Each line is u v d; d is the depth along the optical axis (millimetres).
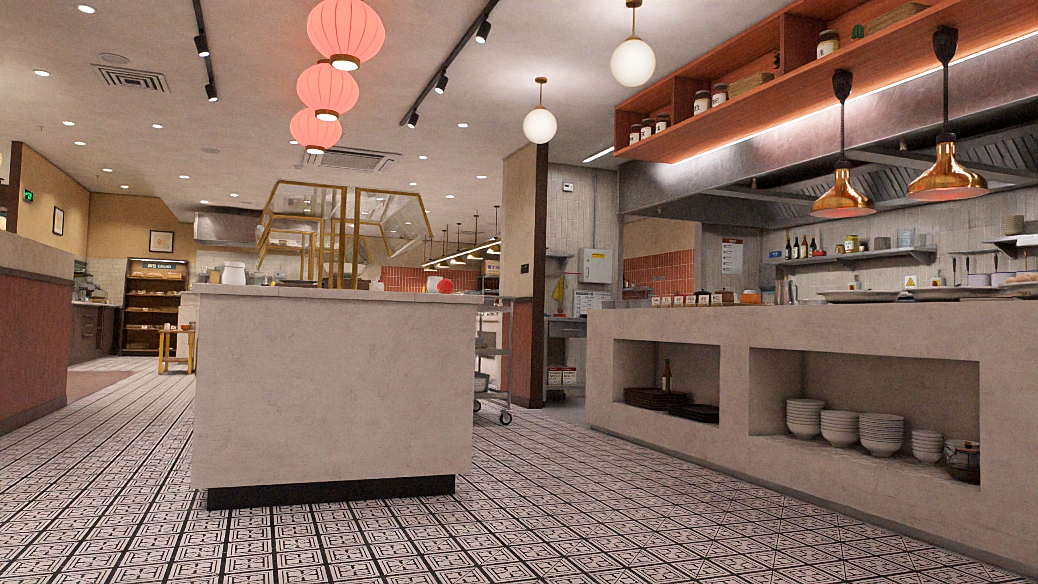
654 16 3723
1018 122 5333
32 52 5638
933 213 6060
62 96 6773
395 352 2891
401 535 2411
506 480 3300
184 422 4791
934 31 2931
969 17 2793
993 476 2265
